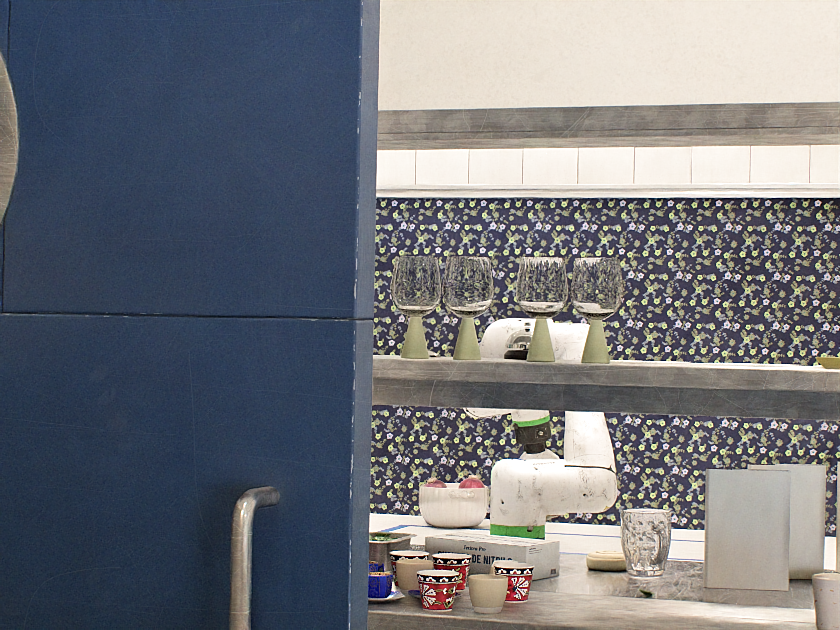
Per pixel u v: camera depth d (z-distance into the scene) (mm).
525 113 3326
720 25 3227
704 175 6677
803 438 5746
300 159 1643
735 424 5811
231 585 1598
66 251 1727
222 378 1667
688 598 3422
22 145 1745
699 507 5837
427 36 3401
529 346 3361
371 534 3790
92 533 1713
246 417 1658
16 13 1749
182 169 1685
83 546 1716
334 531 1627
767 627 3101
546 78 3327
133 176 1702
